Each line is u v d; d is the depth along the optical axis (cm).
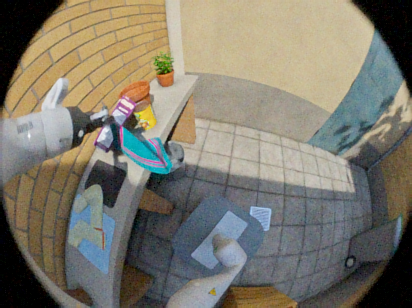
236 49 68.8
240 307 30.2
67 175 27.1
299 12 22.7
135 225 83.6
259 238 57.7
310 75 63.1
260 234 58.9
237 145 127.0
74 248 18.1
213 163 116.1
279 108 105.0
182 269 67.6
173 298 12.0
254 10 36.0
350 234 60.2
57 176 21.6
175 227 86.2
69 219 24.2
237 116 130.7
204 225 62.5
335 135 99.3
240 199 99.1
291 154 123.2
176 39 67.2
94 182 34.3
